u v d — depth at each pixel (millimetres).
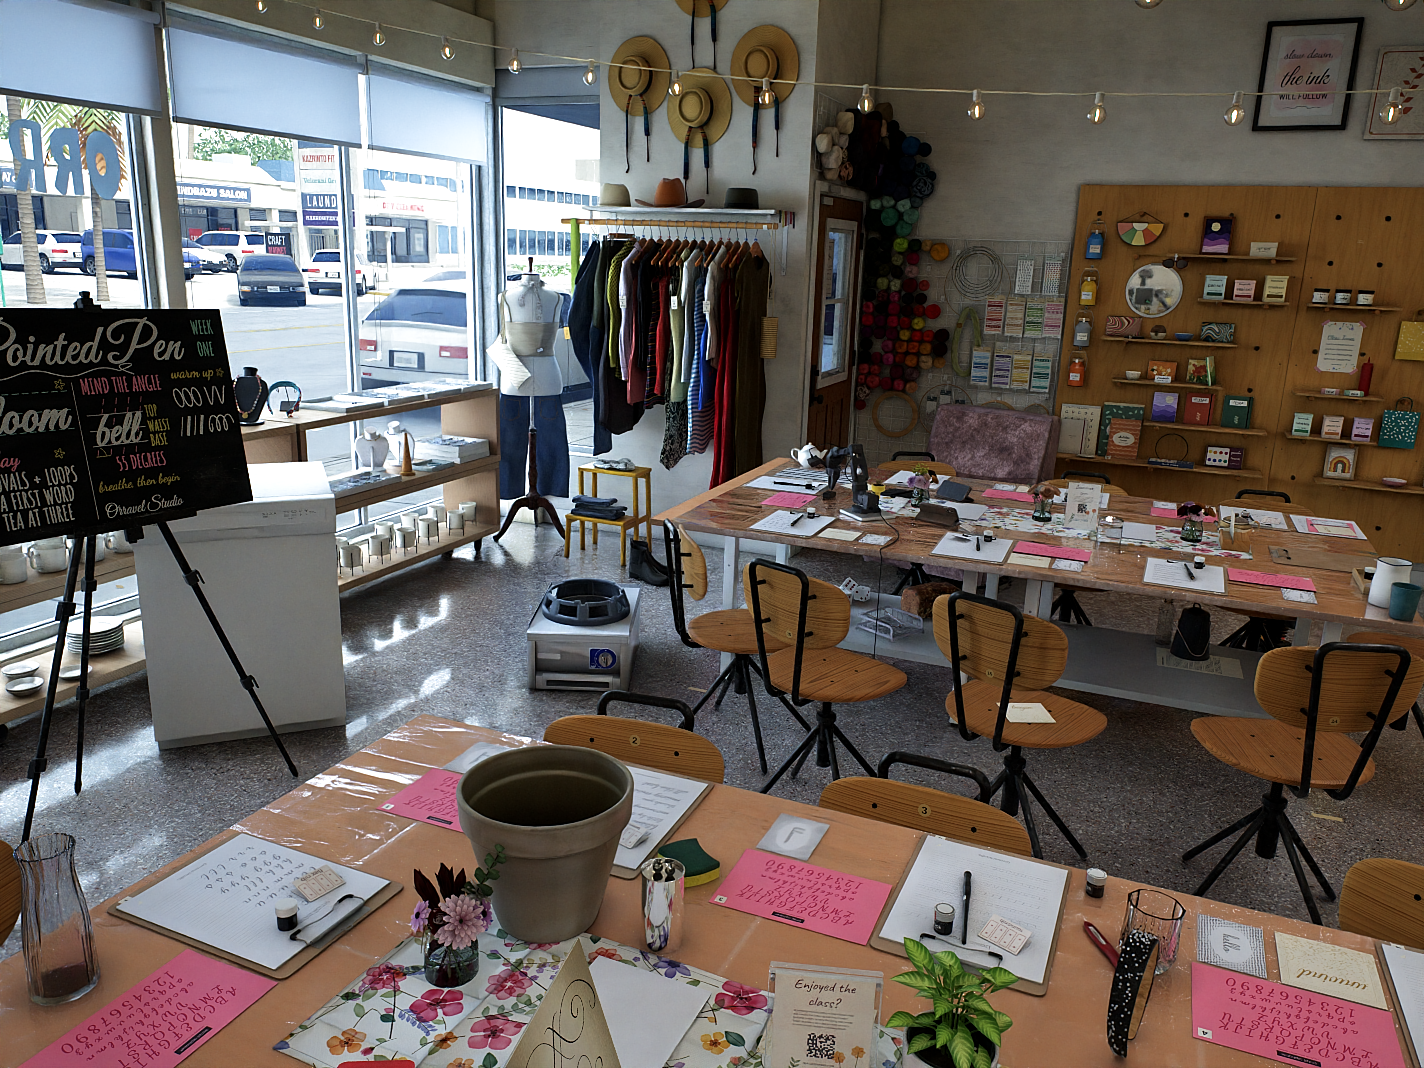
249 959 1440
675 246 5669
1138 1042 1351
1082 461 6509
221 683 3584
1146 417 6310
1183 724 4116
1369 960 1525
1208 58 5830
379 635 4751
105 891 2847
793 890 1646
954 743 3888
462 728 2157
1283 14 5653
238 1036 1309
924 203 6588
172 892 1580
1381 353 5773
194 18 4488
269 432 4457
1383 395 5813
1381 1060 1333
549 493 6549
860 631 4238
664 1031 1331
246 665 3601
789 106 5600
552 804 1629
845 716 4083
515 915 1476
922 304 6730
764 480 4567
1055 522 4027
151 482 2960
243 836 1733
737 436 5634
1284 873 3124
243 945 1468
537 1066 989
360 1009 1360
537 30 6063
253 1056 1278
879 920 1581
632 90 5799
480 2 6163
